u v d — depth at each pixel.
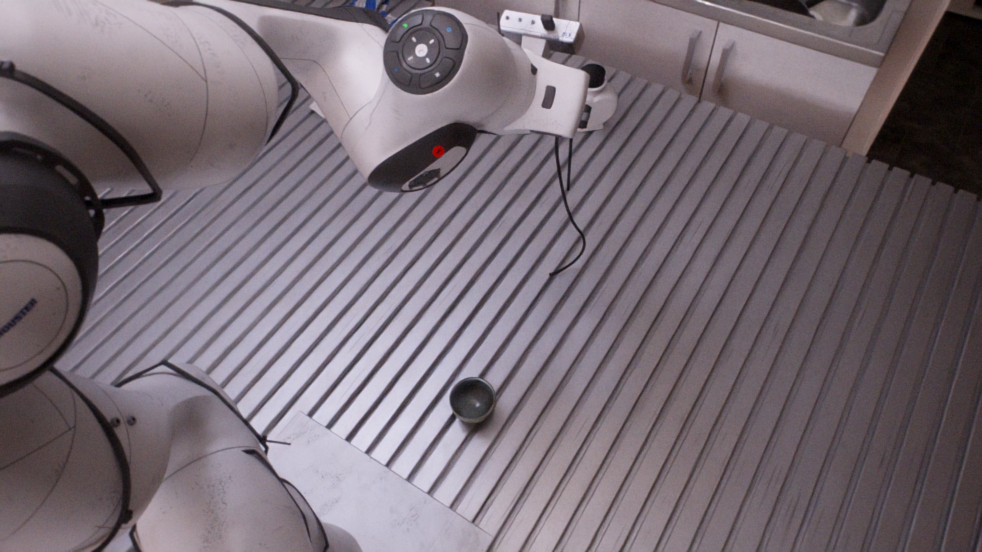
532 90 0.662
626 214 1.187
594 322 1.064
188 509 0.521
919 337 1.030
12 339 0.288
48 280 0.296
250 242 1.181
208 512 0.519
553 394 1.001
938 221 1.154
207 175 0.434
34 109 0.330
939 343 1.023
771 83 1.395
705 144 1.278
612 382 1.004
